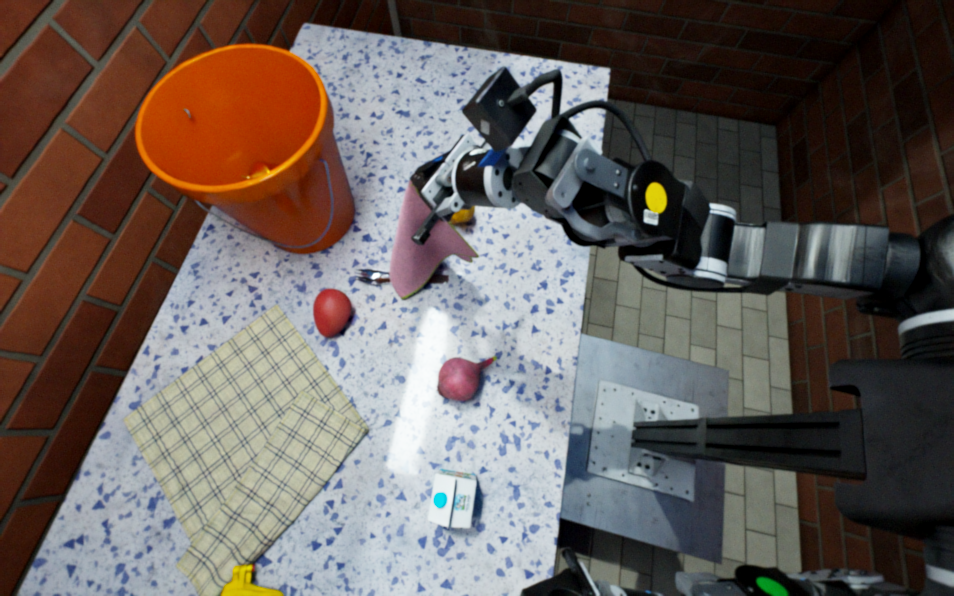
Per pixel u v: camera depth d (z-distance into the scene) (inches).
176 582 23.10
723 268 16.08
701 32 61.57
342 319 26.95
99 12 24.68
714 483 36.47
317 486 24.47
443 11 67.39
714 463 37.06
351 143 34.07
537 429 26.05
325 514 24.32
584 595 14.99
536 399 26.71
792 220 64.44
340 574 23.25
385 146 33.96
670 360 40.39
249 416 26.25
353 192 32.36
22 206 22.84
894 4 53.00
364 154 33.67
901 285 13.83
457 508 21.14
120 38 26.17
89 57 24.64
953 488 11.11
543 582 15.33
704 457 26.81
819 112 63.34
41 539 27.71
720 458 24.74
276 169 20.10
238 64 23.88
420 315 28.74
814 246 14.75
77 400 28.22
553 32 66.66
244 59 23.69
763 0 55.82
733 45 62.34
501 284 29.58
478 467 25.25
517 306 28.99
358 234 31.02
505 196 14.47
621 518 35.48
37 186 23.35
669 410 38.32
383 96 35.90
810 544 49.27
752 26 59.22
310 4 45.21
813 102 65.22
